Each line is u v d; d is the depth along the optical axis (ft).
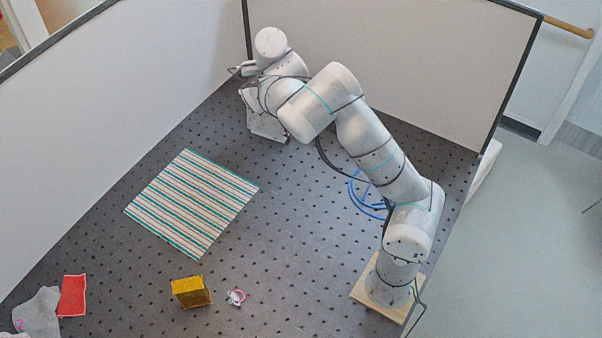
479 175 7.380
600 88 7.608
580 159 8.784
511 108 8.990
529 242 7.491
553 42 7.387
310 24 5.670
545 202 8.058
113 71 4.497
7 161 3.700
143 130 5.368
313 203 5.095
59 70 3.848
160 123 5.612
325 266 4.574
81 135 4.467
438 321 6.614
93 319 4.145
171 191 5.207
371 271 4.417
